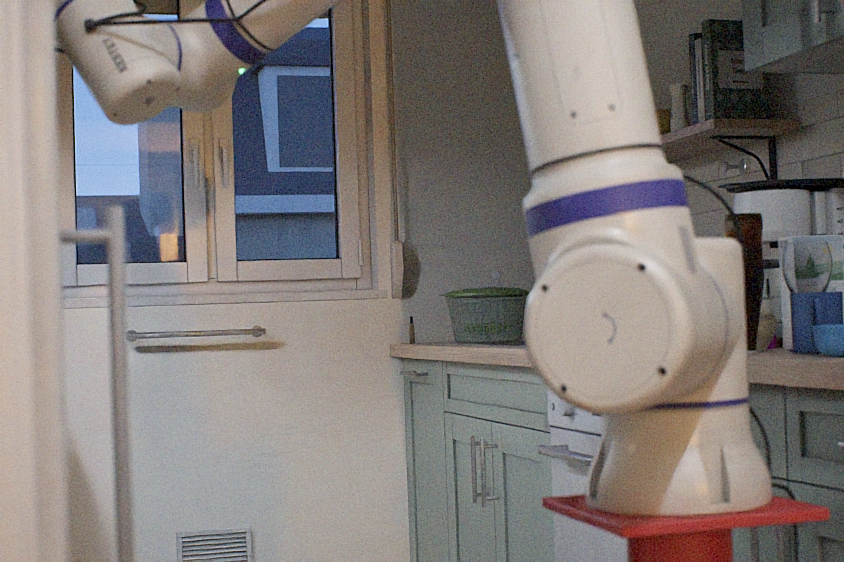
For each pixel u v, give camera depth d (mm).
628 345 1173
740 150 2995
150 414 3824
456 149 4114
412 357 3781
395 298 4040
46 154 859
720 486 1343
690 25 3409
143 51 1474
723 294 1326
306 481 3944
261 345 3922
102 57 1469
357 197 4075
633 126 1225
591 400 1187
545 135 1240
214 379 3880
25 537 718
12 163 716
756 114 2951
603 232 1195
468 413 3423
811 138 2869
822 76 2836
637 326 1170
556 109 1230
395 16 4076
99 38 1473
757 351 2084
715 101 2921
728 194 3228
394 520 4015
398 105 4067
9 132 715
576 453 2572
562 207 1213
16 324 714
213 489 3867
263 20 1563
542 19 1236
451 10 4127
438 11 4115
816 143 2851
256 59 1611
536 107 1246
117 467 902
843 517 1809
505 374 3139
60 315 864
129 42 1473
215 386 3880
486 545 3333
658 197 1207
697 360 1210
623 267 1176
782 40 2382
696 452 1336
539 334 1208
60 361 860
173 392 3845
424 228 4076
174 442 3841
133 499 3802
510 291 3758
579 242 1202
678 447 1339
